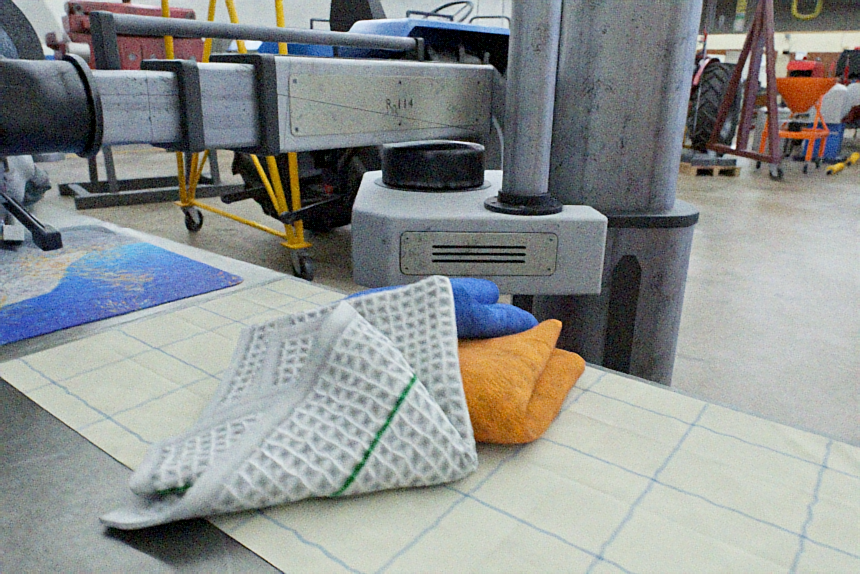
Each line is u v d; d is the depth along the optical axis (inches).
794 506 12.24
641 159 30.60
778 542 11.29
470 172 32.93
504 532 11.37
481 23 709.12
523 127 26.97
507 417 13.29
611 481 12.88
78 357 17.80
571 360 16.38
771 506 12.24
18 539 10.97
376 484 12.02
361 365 13.06
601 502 12.24
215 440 12.75
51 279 24.19
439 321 14.58
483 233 27.17
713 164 295.25
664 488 12.71
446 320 14.57
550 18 25.72
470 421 13.26
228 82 23.22
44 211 35.55
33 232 23.21
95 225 32.54
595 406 15.77
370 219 27.49
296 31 26.33
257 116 24.41
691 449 14.08
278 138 24.87
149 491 11.68
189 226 169.55
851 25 910.22
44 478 12.61
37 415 14.86
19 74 18.86
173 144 23.29
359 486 11.93
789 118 321.39
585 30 29.13
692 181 278.19
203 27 23.32
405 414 12.47
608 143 30.28
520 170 27.53
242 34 24.54
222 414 13.62
